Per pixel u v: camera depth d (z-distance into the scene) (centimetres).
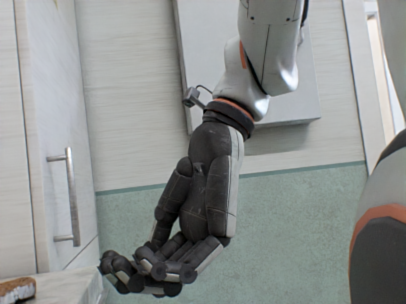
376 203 11.8
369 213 11.7
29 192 60.3
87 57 124.5
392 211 10.4
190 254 41.8
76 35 120.6
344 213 130.2
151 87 126.1
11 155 60.4
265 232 126.4
